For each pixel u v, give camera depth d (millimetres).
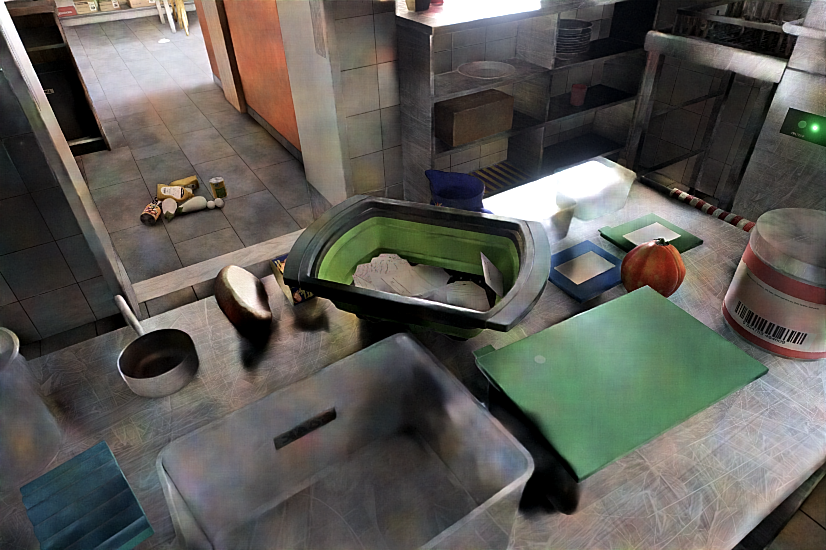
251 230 2723
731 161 2714
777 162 1867
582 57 2630
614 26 2892
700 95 2735
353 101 2311
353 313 816
